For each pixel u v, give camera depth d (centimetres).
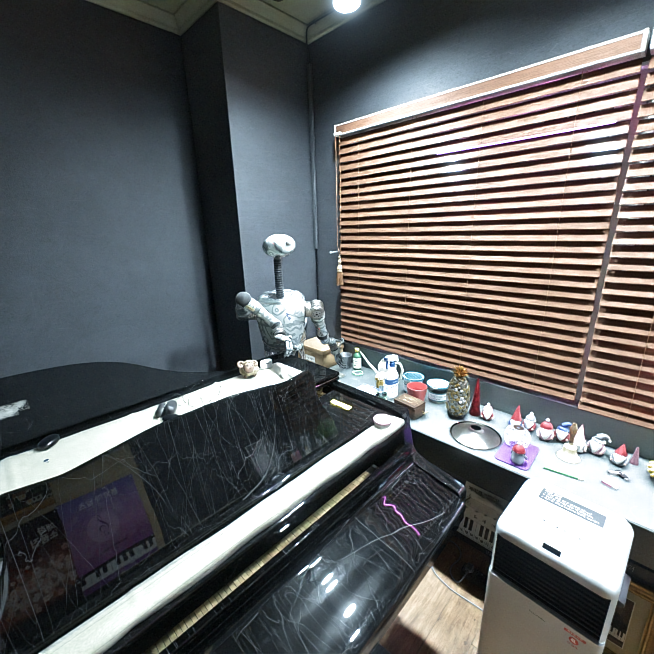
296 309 171.4
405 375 195.9
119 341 202.2
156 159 199.0
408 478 122.6
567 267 139.1
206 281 234.5
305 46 208.2
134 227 197.1
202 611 88.3
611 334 133.9
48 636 59.8
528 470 132.1
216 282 232.0
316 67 208.8
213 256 227.0
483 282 163.7
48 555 62.9
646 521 108.3
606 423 143.7
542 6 129.8
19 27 150.7
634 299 127.1
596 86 121.6
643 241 121.0
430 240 176.5
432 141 165.0
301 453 104.2
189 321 230.9
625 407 135.6
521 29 135.7
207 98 191.8
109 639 60.3
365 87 188.8
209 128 197.0
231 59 177.6
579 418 150.3
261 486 93.8
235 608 76.5
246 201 198.4
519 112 137.9
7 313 164.7
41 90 159.3
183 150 208.7
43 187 165.8
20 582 60.0
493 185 150.6
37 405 136.8
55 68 161.3
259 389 97.3
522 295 153.1
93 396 143.2
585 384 143.7
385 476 116.7
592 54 117.9
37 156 162.3
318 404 111.3
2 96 150.8
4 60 149.3
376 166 190.7
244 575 97.1
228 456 88.5
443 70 159.0
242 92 185.0
